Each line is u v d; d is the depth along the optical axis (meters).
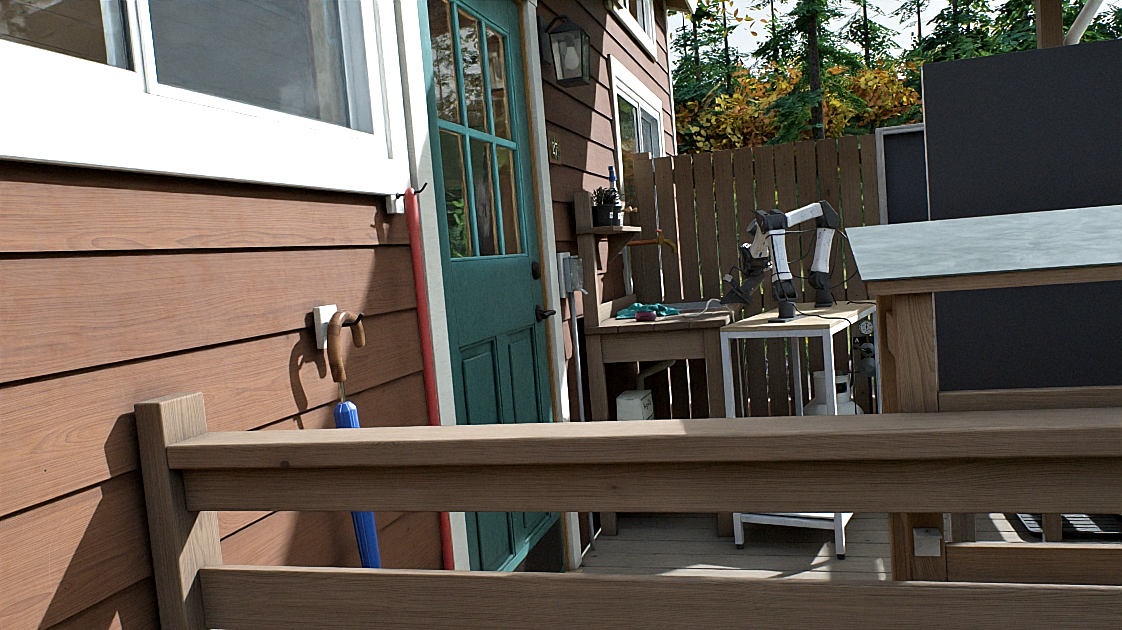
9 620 0.988
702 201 4.398
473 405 2.385
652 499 1.011
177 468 1.162
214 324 1.357
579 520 3.335
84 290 1.124
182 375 1.290
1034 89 1.498
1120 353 1.500
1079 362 1.519
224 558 1.356
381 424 1.861
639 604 1.037
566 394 3.144
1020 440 0.873
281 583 1.175
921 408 0.980
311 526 1.587
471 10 2.549
